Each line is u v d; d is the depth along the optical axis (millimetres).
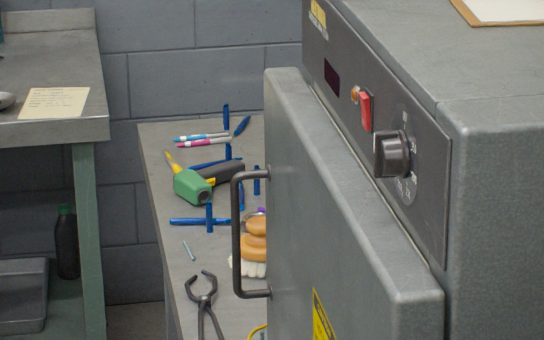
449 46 1123
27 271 3443
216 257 2106
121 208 3653
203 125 2722
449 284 976
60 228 3350
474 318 980
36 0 3374
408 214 1071
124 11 3431
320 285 1253
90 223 2861
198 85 3553
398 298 963
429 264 1036
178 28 3479
